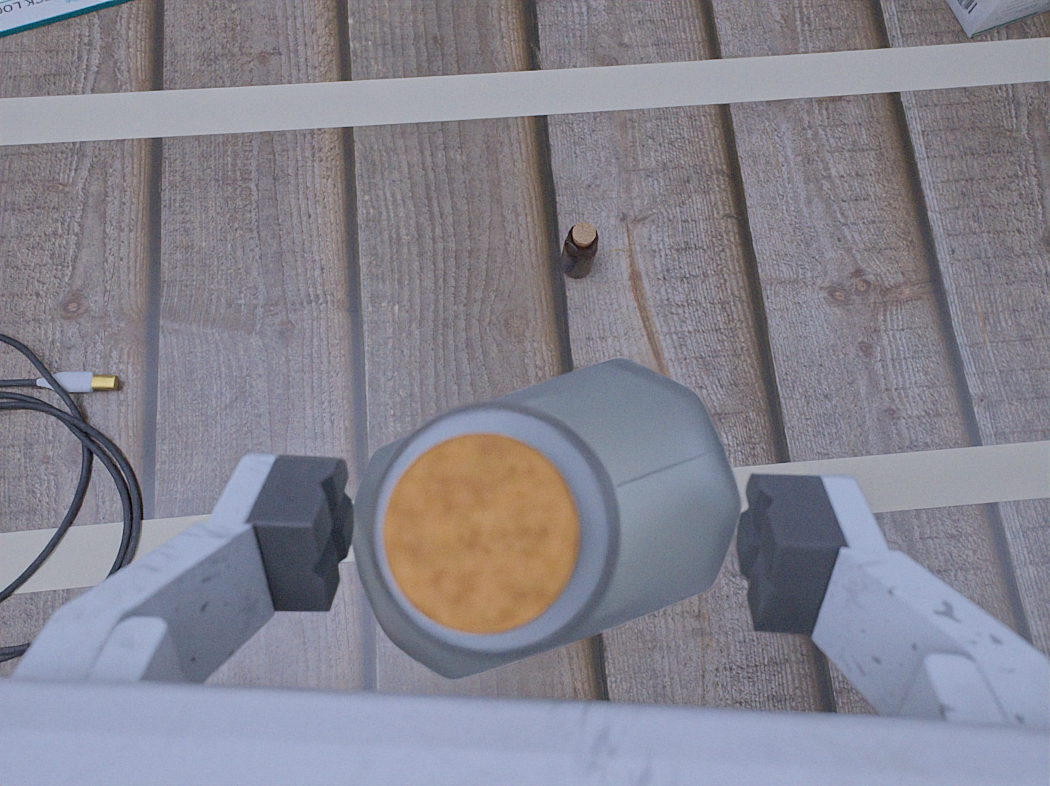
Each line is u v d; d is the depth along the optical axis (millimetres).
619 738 72
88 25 609
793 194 597
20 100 591
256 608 113
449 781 68
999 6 606
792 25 635
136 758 70
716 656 510
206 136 590
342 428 538
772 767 69
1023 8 624
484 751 70
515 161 595
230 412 538
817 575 107
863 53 631
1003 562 533
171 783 68
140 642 89
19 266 558
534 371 554
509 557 72
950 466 548
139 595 95
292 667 499
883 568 101
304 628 505
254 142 590
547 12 629
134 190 577
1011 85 628
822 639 112
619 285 573
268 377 545
